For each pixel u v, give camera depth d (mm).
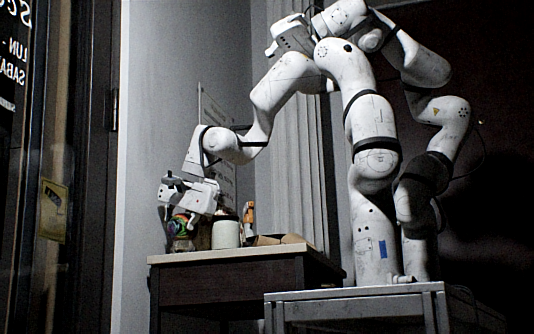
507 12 2826
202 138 1751
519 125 2692
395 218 1467
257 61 2967
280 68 1658
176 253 1711
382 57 2930
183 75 2169
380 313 1216
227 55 2639
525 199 2613
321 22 1684
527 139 2669
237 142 1726
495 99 2745
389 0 2939
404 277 1387
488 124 2726
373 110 1437
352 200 1497
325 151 2767
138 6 1903
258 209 2784
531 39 2769
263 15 3019
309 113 2501
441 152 1893
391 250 1430
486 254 2600
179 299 1690
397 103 2856
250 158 1777
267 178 2809
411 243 1862
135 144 1785
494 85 2761
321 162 2479
